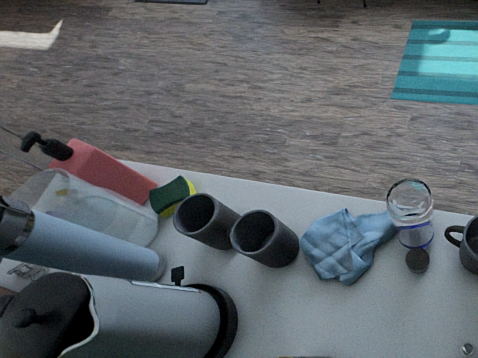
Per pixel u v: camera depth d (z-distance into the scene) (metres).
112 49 2.368
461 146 1.667
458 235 0.525
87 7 2.615
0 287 0.588
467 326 0.473
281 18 2.233
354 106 1.861
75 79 2.300
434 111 1.770
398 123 1.774
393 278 0.514
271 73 2.051
